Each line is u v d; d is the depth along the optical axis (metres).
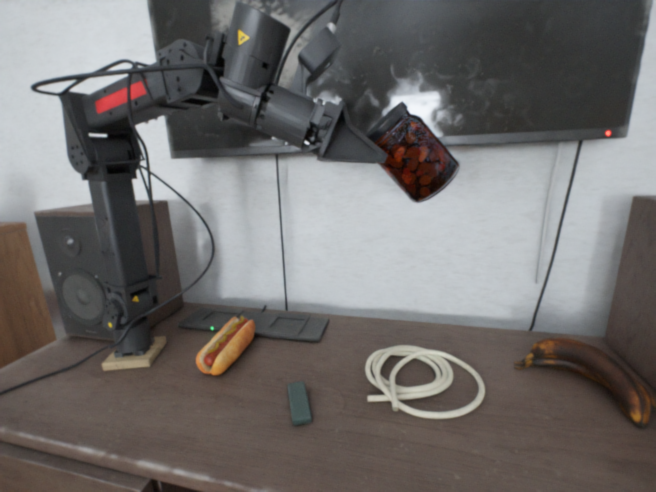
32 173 1.000
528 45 0.534
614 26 0.501
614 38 0.505
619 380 0.454
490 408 0.467
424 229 0.747
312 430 0.441
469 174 0.694
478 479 0.365
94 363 0.613
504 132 0.574
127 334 0.589
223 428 0.450
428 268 0.767
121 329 0.586
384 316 0.826
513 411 0.460
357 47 0.598
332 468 0.385
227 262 0.904
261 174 0.813
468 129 0.587
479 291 0.751
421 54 0.575
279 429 0.445
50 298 1.123
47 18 0.853
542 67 0.537
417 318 0.806
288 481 0.371
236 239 0.878
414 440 0.419
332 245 0.813
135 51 0.814
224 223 0.875
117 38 0.817
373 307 0.828
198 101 0.433
